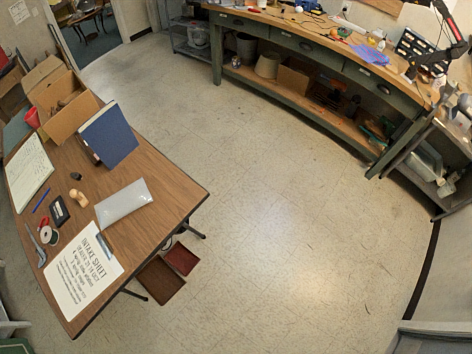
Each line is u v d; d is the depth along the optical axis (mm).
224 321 1093
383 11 961
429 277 1056
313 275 1236
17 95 1604
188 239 1335
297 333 1053
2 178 1469
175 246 1301
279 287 1202
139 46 2581
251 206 1458
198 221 1396
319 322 1083
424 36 871
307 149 1701
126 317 1051
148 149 722
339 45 955
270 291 1190
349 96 1742
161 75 2162
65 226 567
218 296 1169
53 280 468
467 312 525
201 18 1899
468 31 576
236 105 1917
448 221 1187
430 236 1330
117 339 965
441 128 881
